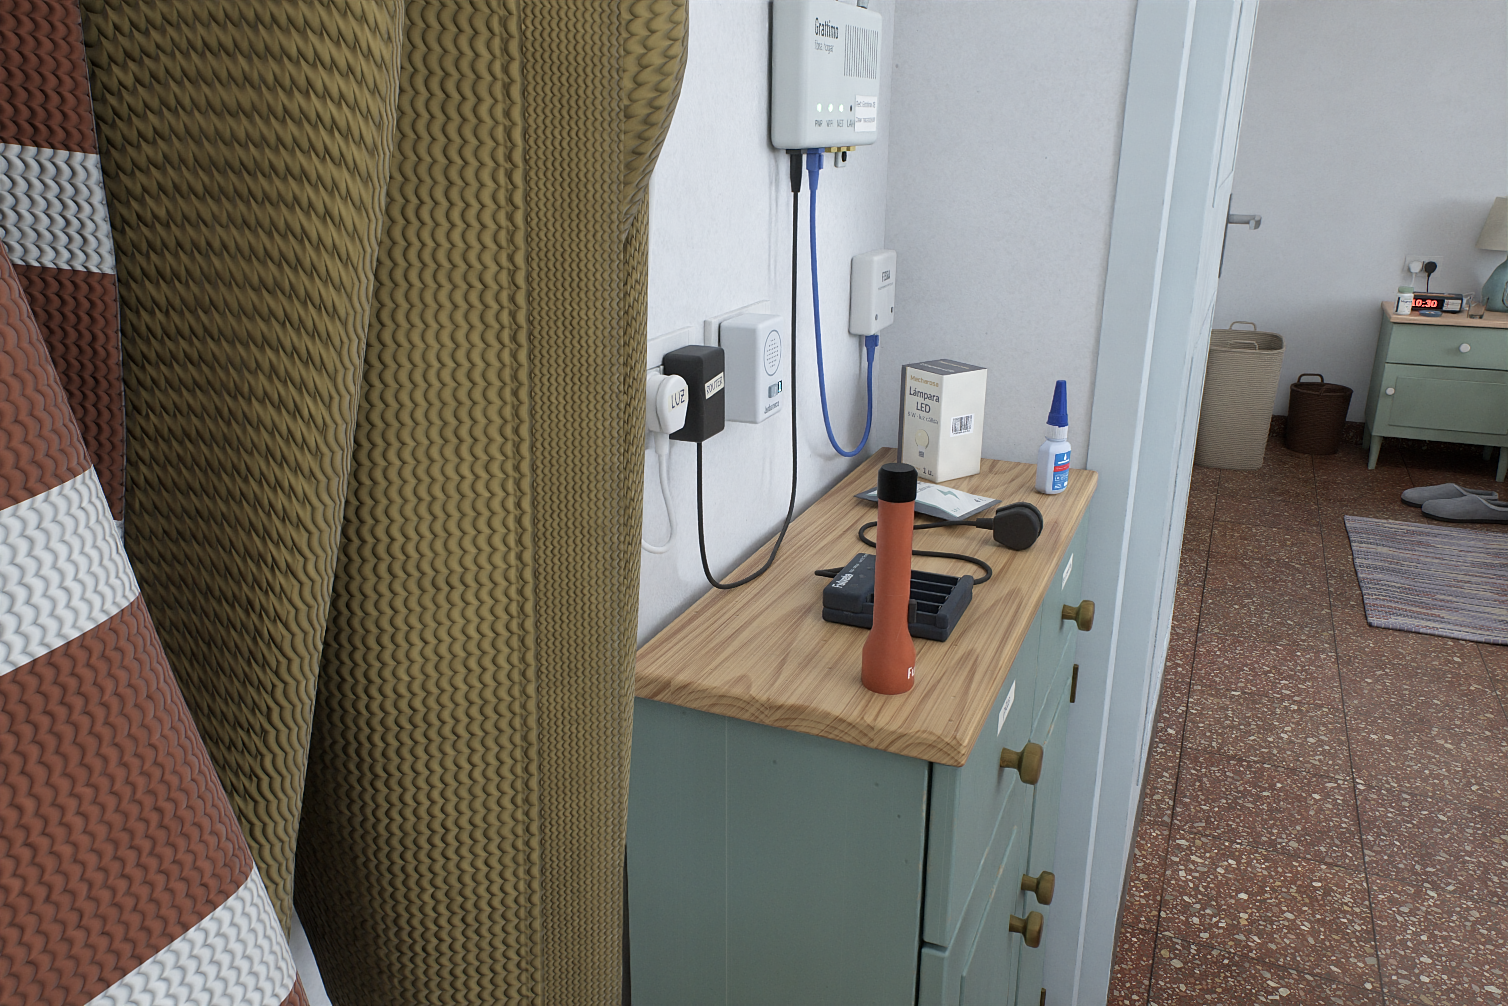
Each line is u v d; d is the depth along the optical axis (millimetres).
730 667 768
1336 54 4180
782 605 867
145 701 245
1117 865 1509
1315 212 4347
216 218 301
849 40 975
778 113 912
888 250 1210
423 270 345
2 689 223
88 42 297
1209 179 1233
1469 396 3980
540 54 341
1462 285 4231
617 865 425
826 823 745
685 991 838
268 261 301
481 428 366
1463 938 1793
